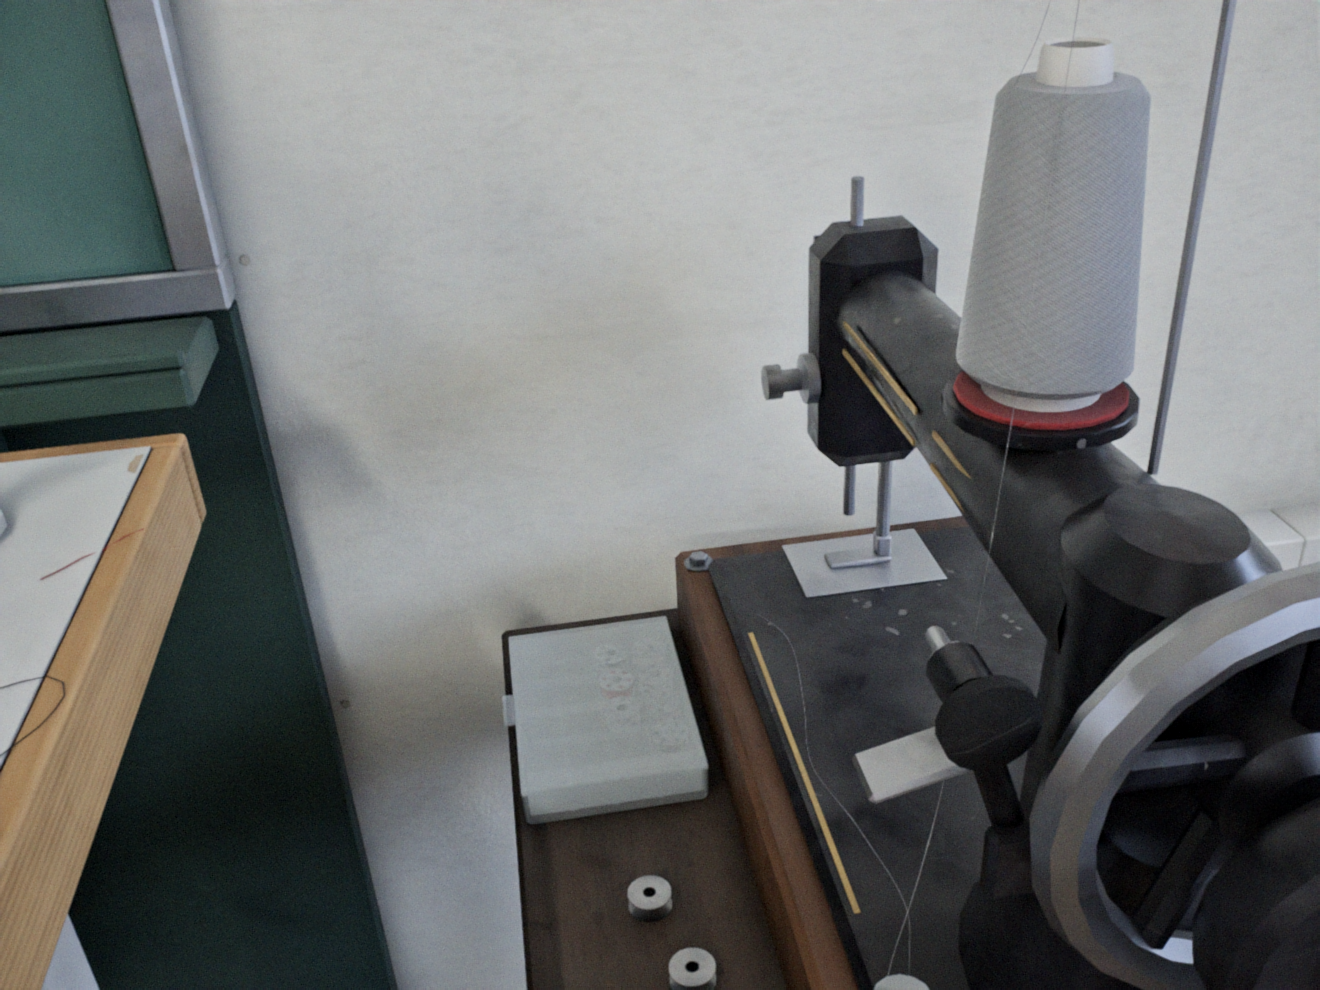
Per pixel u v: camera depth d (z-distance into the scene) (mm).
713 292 724
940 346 499
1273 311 790
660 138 675
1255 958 275
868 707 579
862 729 566
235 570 742
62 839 330
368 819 875
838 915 475
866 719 572
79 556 418
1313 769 300
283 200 660
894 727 566
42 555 420
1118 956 318
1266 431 835
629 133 672
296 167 653
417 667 819
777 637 632
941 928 463
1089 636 352
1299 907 269
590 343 727
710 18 649
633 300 718
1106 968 322
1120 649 343
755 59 663
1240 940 276
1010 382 403
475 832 897
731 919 556
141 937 871
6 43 585
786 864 510
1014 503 402
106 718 373
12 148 608
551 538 787
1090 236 376
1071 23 680
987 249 396
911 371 501
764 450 781
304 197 661
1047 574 374
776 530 811
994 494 415
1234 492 856
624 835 605
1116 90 363
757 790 551
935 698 582
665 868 585
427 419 734
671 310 725
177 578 466
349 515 757
